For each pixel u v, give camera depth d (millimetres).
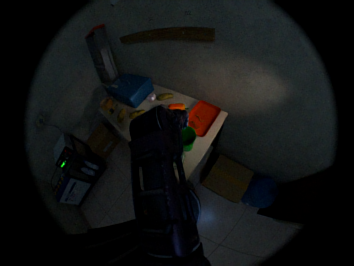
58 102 724
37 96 441
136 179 127
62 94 737
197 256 63
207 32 281
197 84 552
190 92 638
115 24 434
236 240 666
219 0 168
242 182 782
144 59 617
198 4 210
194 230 97
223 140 827
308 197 283
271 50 210
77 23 434
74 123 1011
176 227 78
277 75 256
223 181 821
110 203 1032
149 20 346
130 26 417
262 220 714
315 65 119
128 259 145
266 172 747
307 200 276
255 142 595
